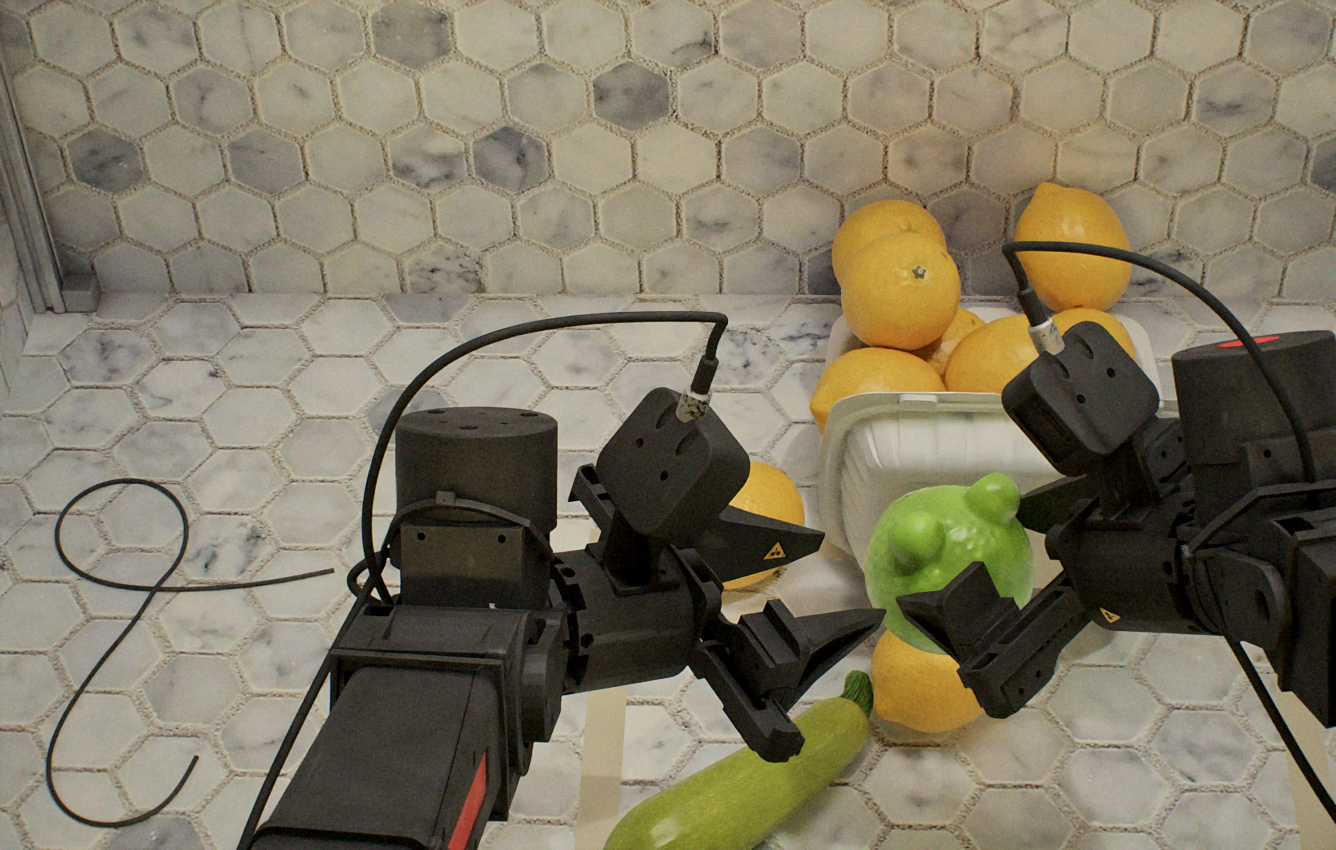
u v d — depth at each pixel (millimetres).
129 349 1475
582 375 1445
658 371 1446
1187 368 893
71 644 1314
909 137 1394
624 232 1457
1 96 1373
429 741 748
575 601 937
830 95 1374
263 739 1265
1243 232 1435
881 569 1050
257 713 1277
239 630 1317
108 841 1222
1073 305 1389
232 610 1327
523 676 845
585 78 1372
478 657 817
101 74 1384
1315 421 879
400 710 774
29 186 1424
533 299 1493
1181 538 915
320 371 1456
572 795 1233
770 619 954
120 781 1248
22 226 1450
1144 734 1247
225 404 1439
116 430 1427
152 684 1293
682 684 1281
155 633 1317
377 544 1357
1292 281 1462
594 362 1453
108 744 1265
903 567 1040
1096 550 956
